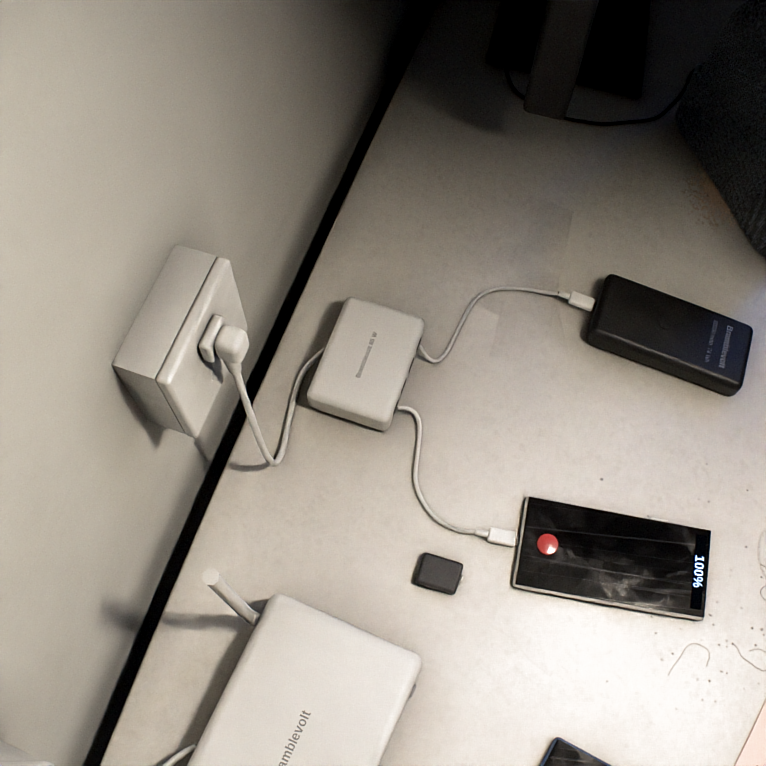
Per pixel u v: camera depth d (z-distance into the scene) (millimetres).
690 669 588
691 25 880
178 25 385
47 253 343
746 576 618
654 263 738
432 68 834
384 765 559
